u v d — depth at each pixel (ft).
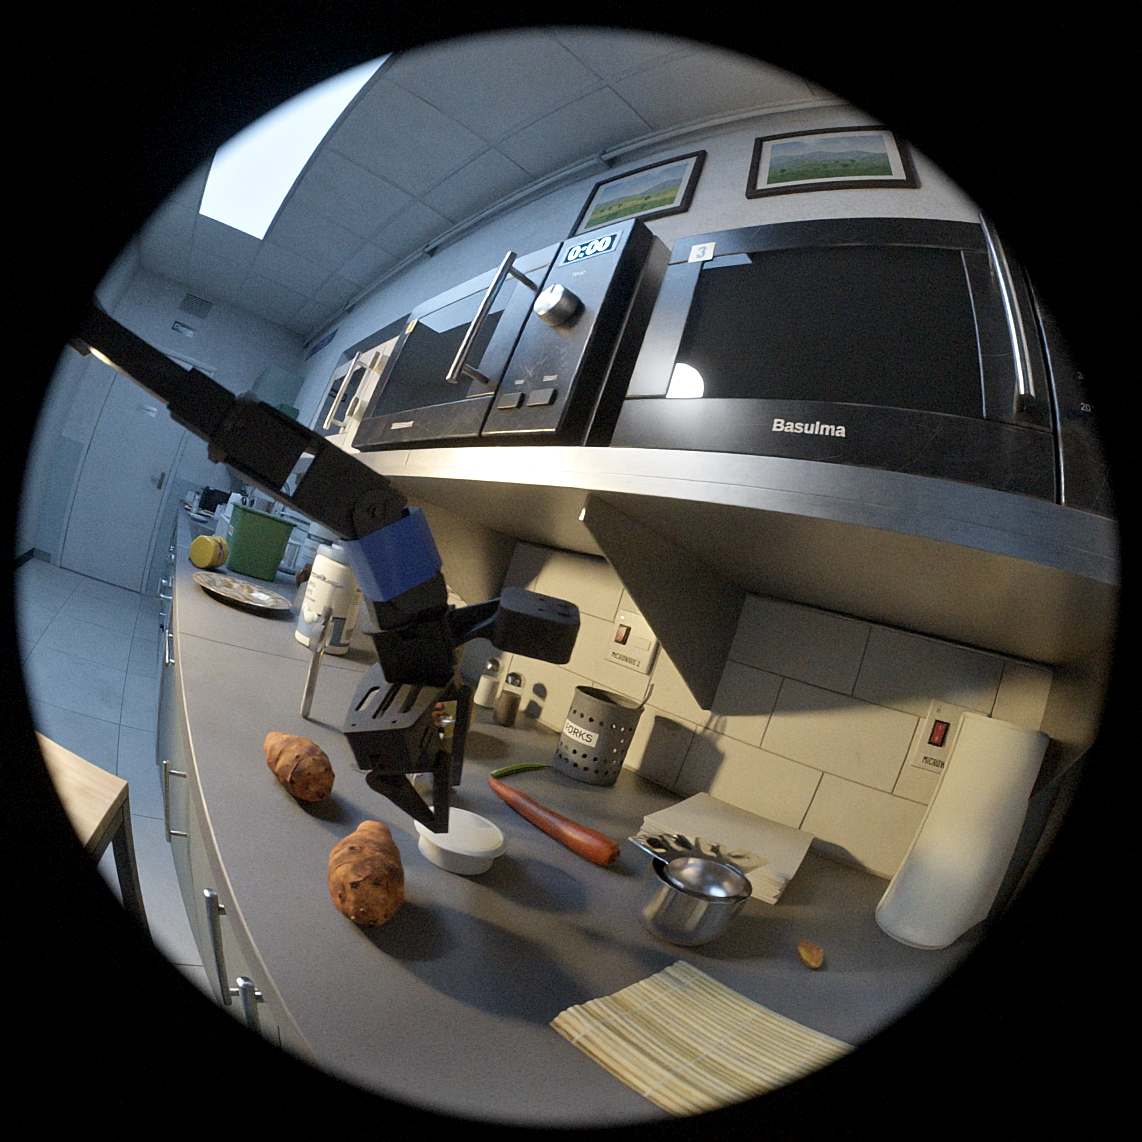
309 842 0.903
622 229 1.403
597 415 1.418
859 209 2.146
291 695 1.767
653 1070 0.456
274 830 0.878
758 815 1.772
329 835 0.971
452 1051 0.454
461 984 0.635
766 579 1.795
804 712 1.917
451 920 0.831
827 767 1.777
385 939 0.691
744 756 2.041
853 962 0.832
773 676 2.058
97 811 0.797
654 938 0.940
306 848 0.874
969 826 0.908
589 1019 0.575
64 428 7.382
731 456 0.935
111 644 6.515
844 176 2.214
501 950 0.777
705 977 0.750
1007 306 0.531
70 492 7.977
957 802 0.982
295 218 6.350
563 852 1.316
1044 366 0.567
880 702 1.702
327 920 0.672
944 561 0.807
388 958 0.639
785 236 1.076
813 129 2.398
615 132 3.871
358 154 4.652
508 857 1.194
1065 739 0.830
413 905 0.838
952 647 1.539
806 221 1.034
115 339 0.500
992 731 0.960
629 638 2.580
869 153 2.064
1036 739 0.850
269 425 0.745
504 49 2.689
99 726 4.124
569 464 1.231
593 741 2.011
